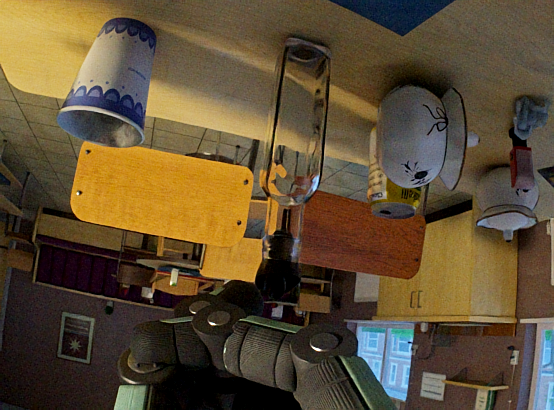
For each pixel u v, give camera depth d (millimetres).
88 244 5480
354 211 1256
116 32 375
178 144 2724
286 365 140
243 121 593
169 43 425
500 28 329
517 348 2784
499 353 2950
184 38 415
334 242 1225
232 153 2778
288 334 148
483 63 385
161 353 149
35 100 2238
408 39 374
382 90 470
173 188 1057
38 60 464
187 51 438
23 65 476
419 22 344
